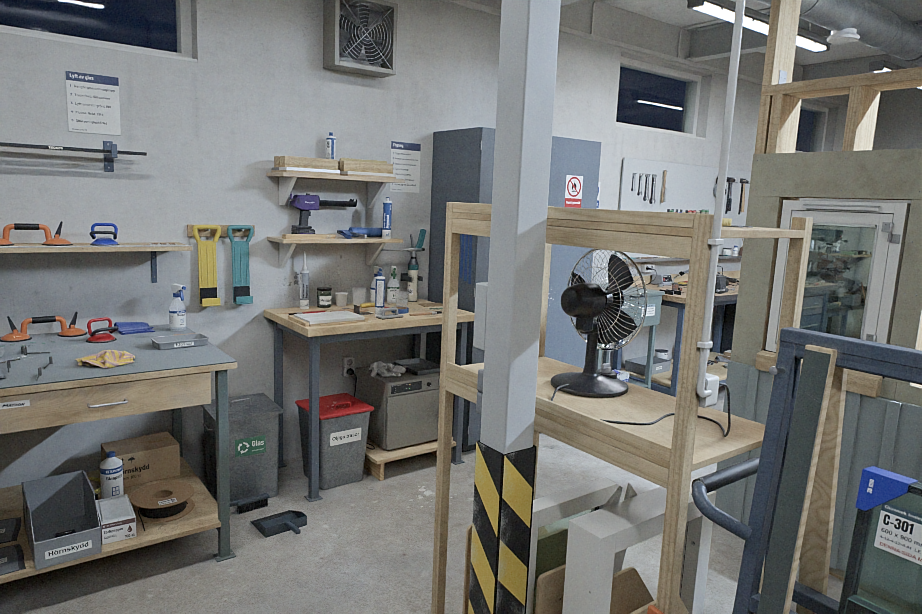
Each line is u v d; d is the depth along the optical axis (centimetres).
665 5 472.3
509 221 153.6
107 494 276.2
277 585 256.4
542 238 157.2
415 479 358.2
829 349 113.1
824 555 124.8
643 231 140.9
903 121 740.9
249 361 356.0
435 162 402.8
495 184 156.9
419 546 289.5
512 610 170.4
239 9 325.1
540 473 373.1
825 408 114.3
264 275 353.6
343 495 335.6
